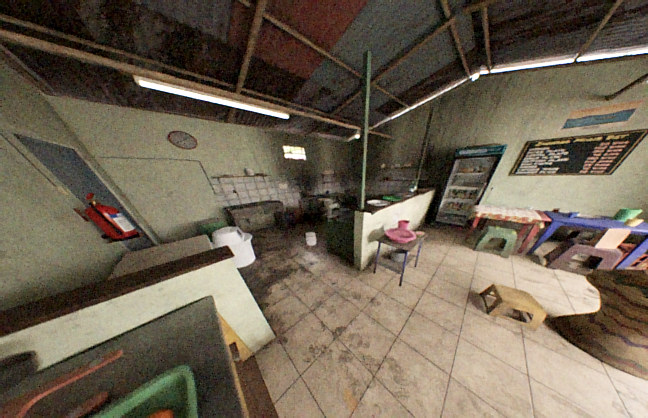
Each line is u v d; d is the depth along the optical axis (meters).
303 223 3.710
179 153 2.187
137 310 0.553
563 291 1.460
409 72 2.113
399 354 1.011
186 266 0.622
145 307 0.566
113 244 1.238
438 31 1.499
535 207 2.505
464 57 1.969
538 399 0.796
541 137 2.201
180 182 2.294
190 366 0.437
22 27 1.046
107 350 0.486
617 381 0.850
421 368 0.936
